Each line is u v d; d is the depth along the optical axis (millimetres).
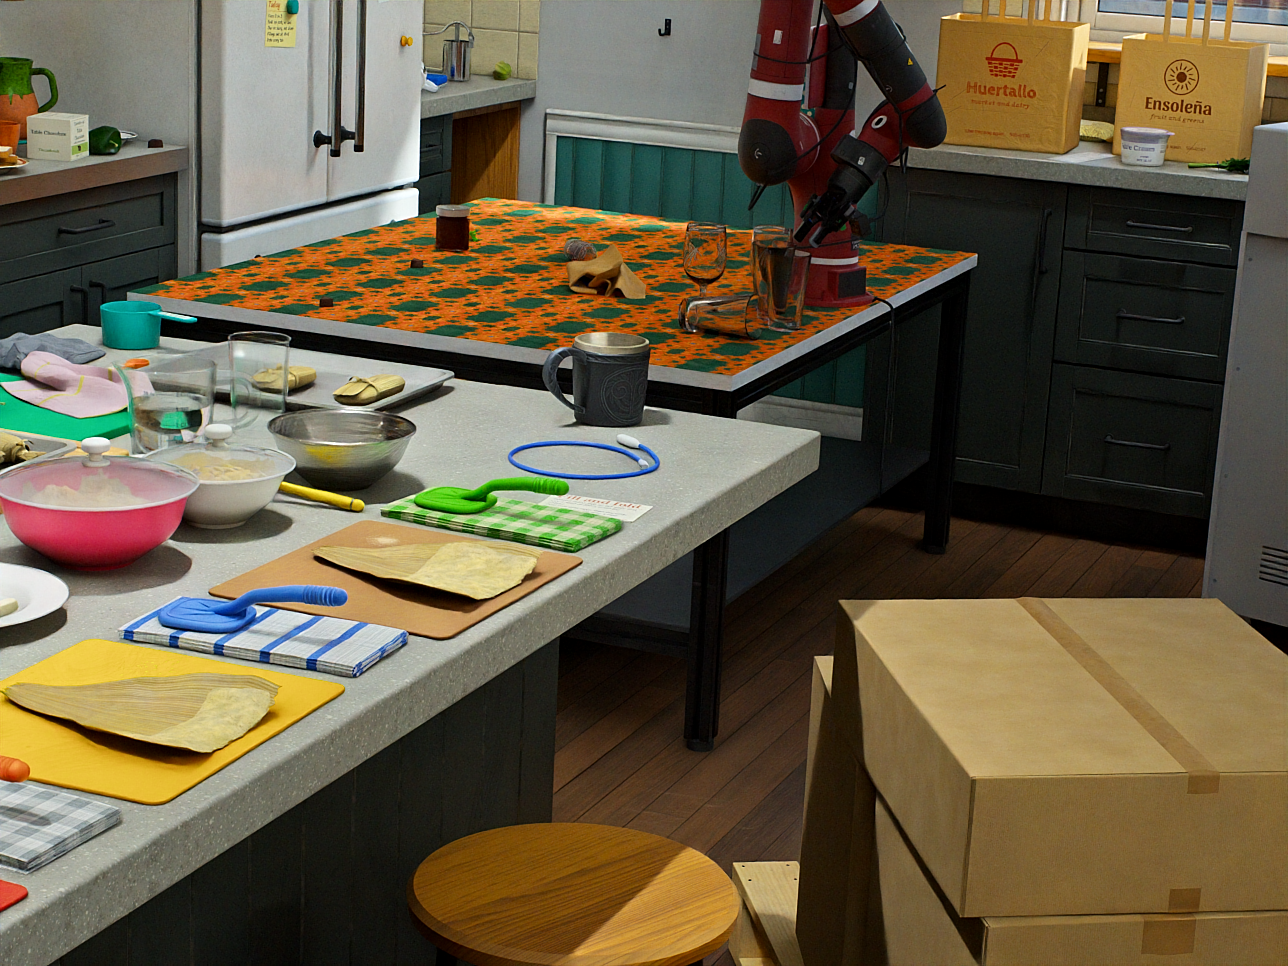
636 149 7082
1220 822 2711
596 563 2568
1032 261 6079
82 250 5243
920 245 6180
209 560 2514
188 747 1974
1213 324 5942
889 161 5010
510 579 2471
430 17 7245
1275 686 2977
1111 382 6065
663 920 2438
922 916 2890
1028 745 2748
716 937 2432
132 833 1854
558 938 2389
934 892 2850
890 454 5972
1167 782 2688
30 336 3336
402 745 2953
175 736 2019
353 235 5708
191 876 2558
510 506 2718
